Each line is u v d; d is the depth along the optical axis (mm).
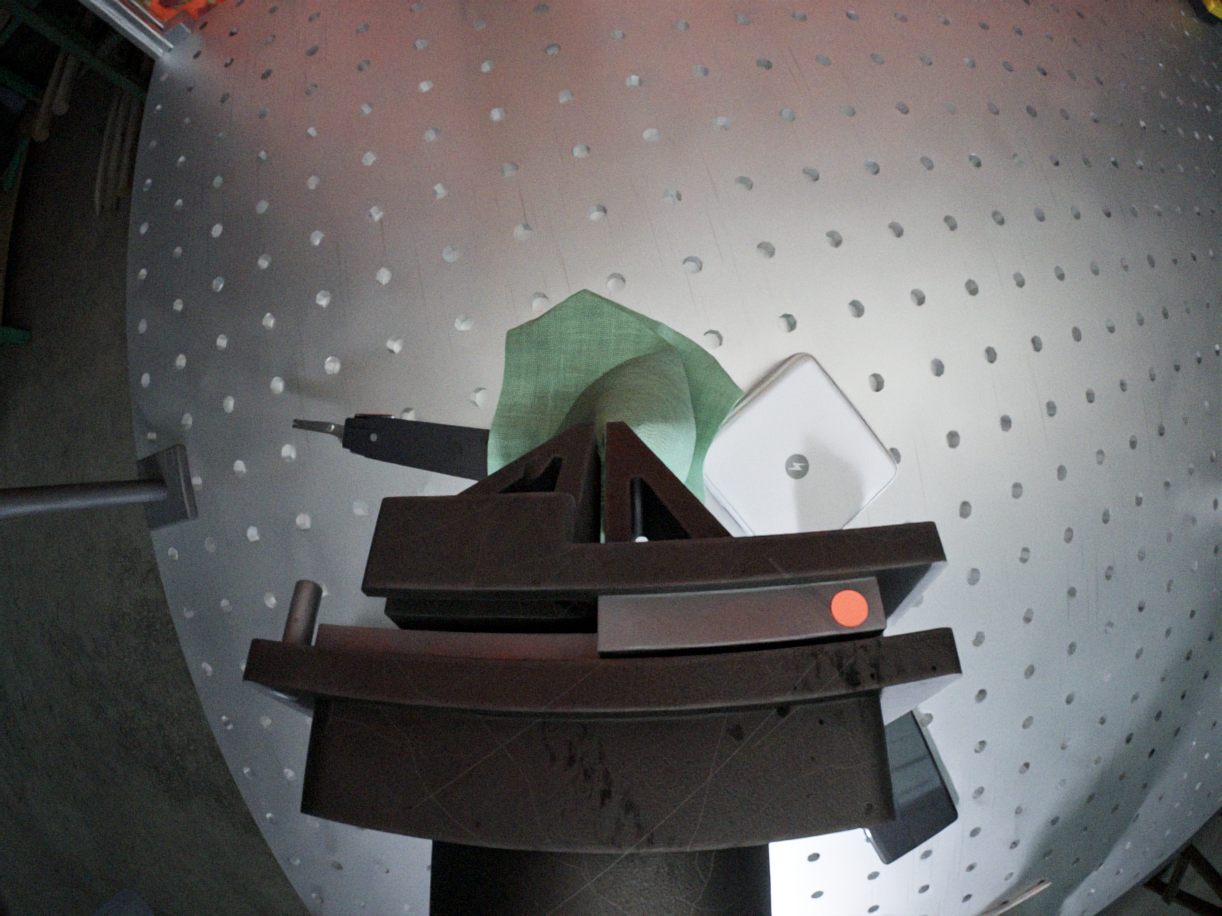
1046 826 336
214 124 361
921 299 348
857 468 313
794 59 344
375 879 357
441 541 81
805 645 73
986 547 340
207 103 362
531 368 348
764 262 346
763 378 346
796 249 345
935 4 338
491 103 352
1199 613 329
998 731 339
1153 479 333
